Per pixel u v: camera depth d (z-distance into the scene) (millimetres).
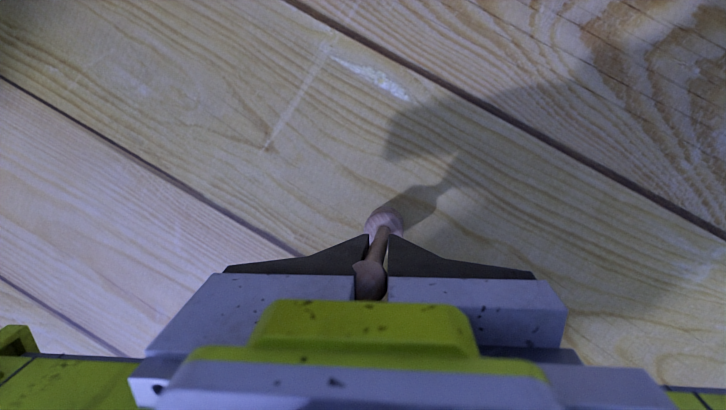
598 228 185
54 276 234
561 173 184
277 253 211
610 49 174
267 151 204
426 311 55
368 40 189
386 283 94
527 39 179
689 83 172
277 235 210
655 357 189
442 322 52
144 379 61
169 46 205
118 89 212
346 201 202
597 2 173
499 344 77
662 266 183
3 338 84
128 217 222
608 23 173
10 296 241
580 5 174
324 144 199
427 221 197
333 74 194
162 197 217
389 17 187
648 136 177
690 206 178
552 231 188
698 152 175
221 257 216
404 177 196
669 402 53
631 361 191
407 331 51
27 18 215
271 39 196
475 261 196
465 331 53
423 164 193
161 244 221
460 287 81
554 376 58
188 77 206
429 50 186
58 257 232
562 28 176
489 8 180
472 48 183
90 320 235
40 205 229
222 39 200
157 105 210
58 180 225
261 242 212
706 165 175
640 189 180
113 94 213
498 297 77
